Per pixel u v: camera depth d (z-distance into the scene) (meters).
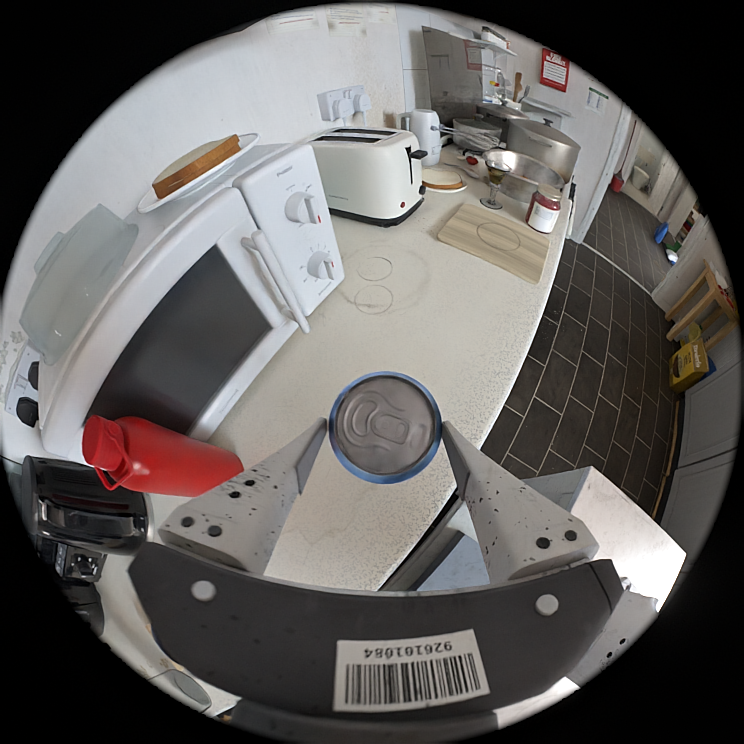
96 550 0.193
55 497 0.143
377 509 0.314
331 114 0.426
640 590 0.155
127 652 0.168
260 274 0.289
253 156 0.229
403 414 0.144
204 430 0.335
